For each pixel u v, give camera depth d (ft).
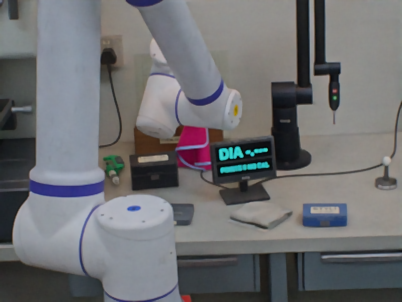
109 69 9.418
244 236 7.789
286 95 8.840
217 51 9.522
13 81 8.522
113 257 6.413
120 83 9.689
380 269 7.833
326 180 8.727
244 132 9.831
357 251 7.780
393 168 8.895
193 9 9.374
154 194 8.652
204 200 8.474
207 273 7.913
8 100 8.210
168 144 9.357
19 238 6.723
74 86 6.461
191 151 9.200
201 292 7.982
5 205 7.741
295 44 9.463
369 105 9.667
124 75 9.655
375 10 9.303
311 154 9.318
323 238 7.705
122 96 9.740
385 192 8.419
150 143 9.361
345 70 9.541
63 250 6.579
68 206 6.563
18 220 6.741
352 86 9.600
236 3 9.334
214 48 9.512
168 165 8.686
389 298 10.484
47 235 6.618
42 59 6.484
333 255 7.748
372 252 7.758
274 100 8.858
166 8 6.582
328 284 7.905
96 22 6.494
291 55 9.506
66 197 6.548
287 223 7.964
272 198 8.434
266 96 9.676
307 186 8.628
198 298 10.582
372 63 9.502
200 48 7.049
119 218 6.386
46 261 6.704
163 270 6.482
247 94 9.677
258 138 8.341
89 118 6.567
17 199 7.717
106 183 8.942
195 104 7.504
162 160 8.732
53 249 6.615
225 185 8.749
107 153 9.638
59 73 6.436
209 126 7.736
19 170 8.048
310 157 9.127
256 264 7.929
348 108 9.688
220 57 9.544
